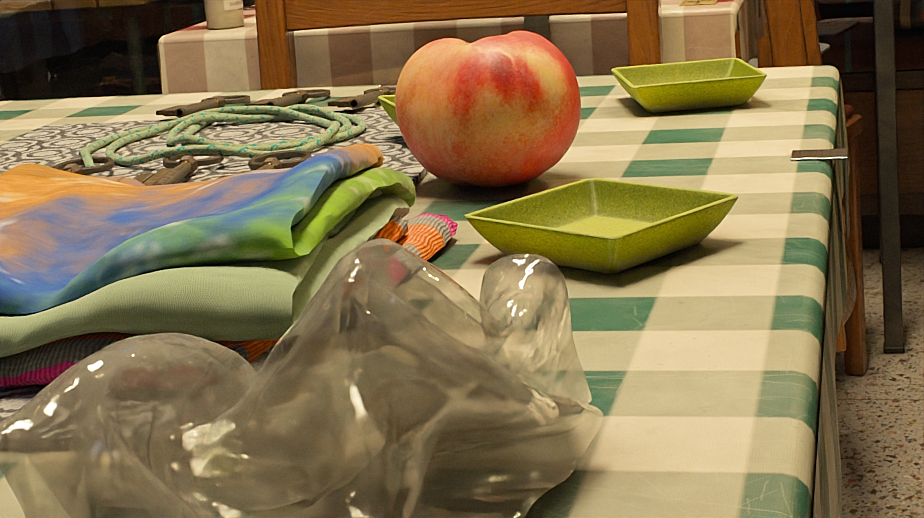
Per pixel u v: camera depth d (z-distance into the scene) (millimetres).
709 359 573
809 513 459
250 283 570
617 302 650
